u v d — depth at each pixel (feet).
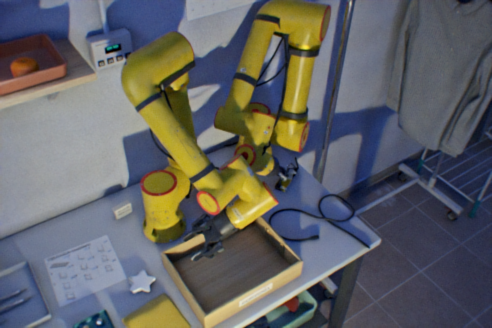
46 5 4.215
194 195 5.915
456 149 7.031
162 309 4.707
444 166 10.160
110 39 4.588
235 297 4.612
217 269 5.107
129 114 5.395
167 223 5.234
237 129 5.121
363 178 9.447
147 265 5.154
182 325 4.641
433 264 8.328
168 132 4.302
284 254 5.188
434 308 7.706
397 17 7.110
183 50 4.535
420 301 7.795
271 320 6.771
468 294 7.904
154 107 4.268
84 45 4.626
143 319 4.622
